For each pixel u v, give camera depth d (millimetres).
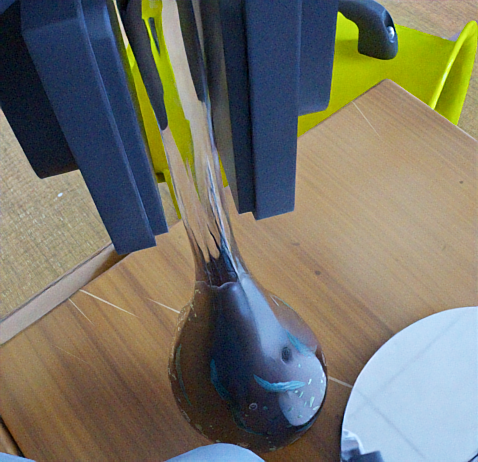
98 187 65
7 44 56
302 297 199
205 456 80
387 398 172
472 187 217
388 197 218
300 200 221
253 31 53
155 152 854
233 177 76
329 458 169
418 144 231
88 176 63
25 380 191
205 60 73
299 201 221
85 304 205
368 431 167
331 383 182
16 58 57
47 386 189
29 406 186
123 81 55
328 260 206
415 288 197
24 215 1120
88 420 182
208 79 76
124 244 76
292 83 60
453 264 201
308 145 235
